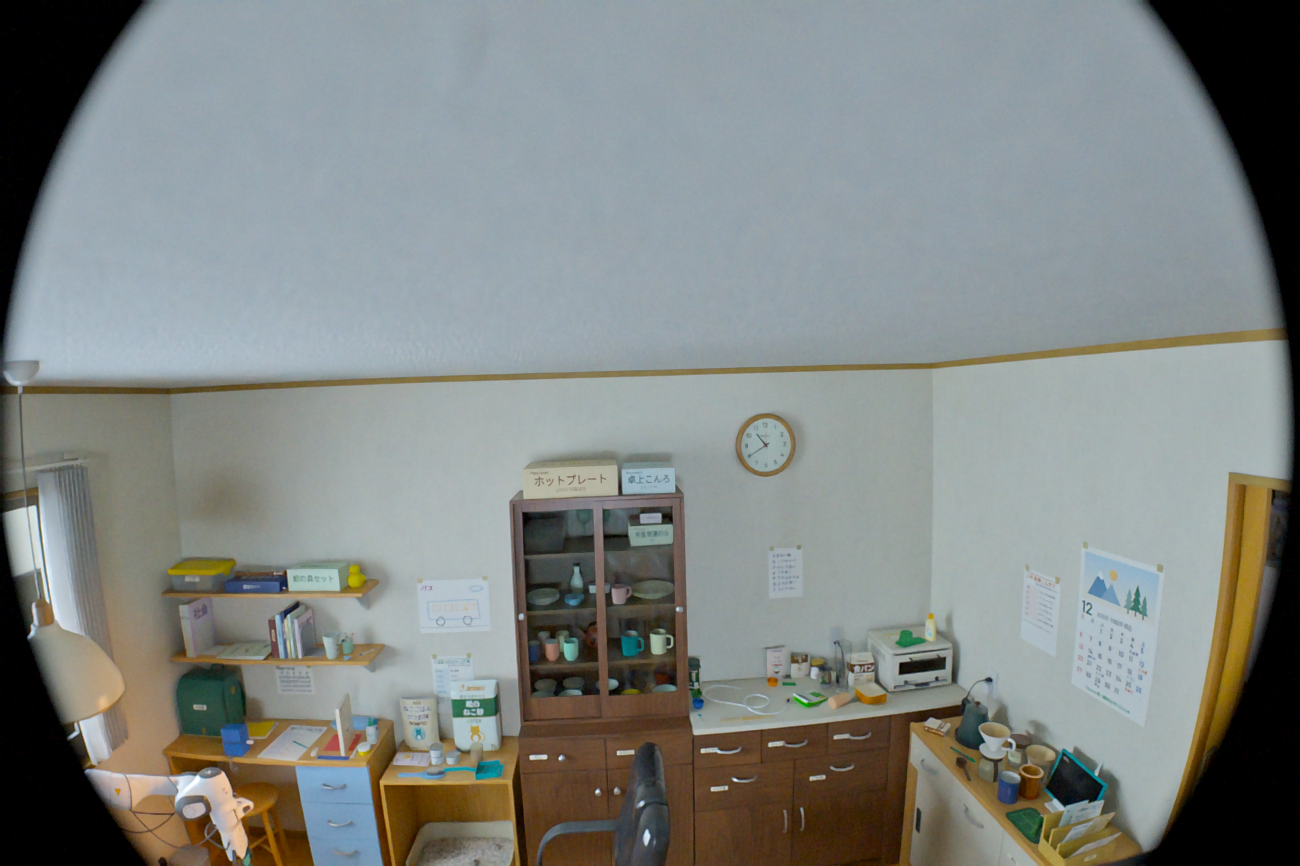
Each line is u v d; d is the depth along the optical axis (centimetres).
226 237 44.0
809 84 26.2
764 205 43.9
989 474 245.3
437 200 40.2
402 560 274.5
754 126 30.6
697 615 286.3
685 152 33.9
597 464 255.8
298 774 239.6
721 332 129.0
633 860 159.4
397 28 20.6
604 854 245.9
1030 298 88.2
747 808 249.5
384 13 19.6
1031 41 21.4
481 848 270.8
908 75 25.0
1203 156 29.8
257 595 249.6
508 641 280.1
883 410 288.2
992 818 185.2
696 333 129.4
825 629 291.6
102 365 133.2
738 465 284.1
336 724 265.1
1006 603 233.5
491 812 282.1
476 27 21.0
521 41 22.2
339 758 241.6
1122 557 172.1
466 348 146.4
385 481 272.1
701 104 28.1
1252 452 124.2
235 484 266.7
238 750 236.8
